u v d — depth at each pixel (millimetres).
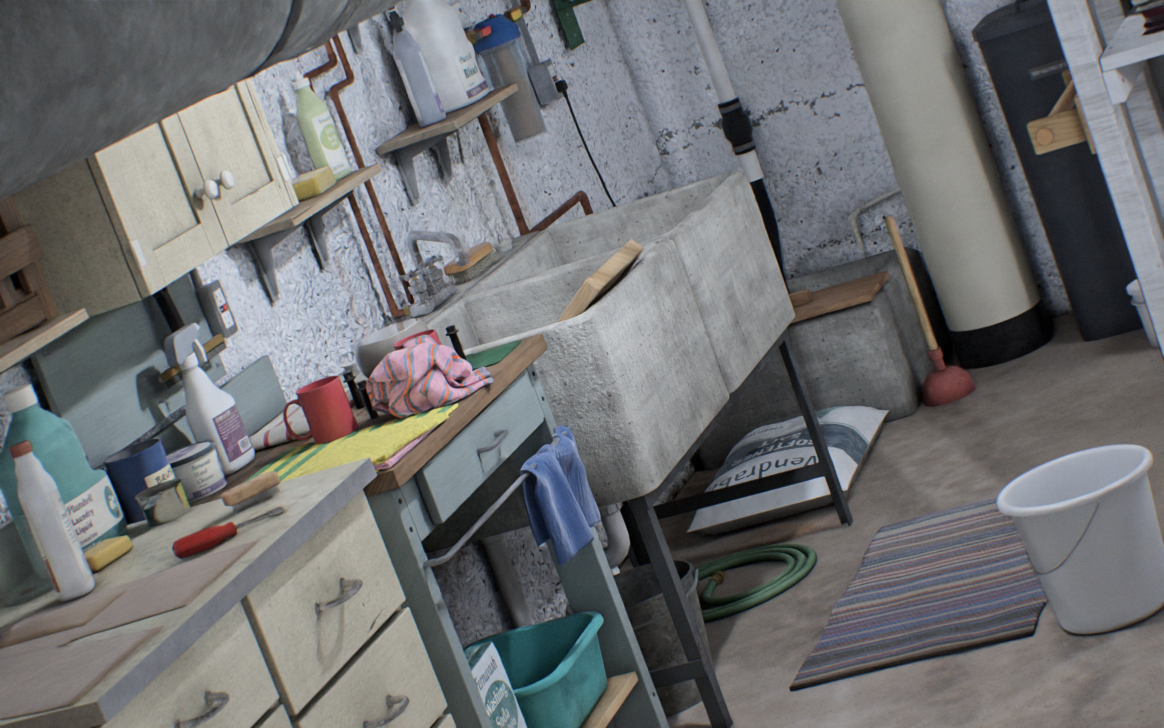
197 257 4560
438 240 5645
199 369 4784
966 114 7114
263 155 4876
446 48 6100
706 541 6579
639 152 7535
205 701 3672
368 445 4513
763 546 6296
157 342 4870
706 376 5540
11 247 3749
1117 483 4916
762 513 6506
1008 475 6205
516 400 4878
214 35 2125
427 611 4427
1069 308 7467
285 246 5495
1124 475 5134
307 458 4665
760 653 5621
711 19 7520
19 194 4405
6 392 4266
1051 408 6615
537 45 7030
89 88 1929
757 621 5834
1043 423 6513
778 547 6263
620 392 5094
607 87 7441
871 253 7589
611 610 5109
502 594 5976
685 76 7597
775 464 6569
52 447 4219
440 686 4462
